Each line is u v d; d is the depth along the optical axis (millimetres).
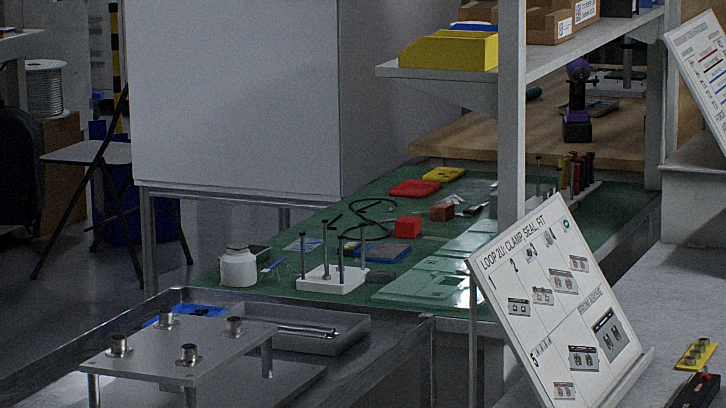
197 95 4674
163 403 2724
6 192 6573
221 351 2698
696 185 3623
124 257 6666
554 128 4667
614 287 3359
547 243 2798
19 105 6735
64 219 6277
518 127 3083
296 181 4614
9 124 6545
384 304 3270
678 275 3435
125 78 9474
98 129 7020
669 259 3551
